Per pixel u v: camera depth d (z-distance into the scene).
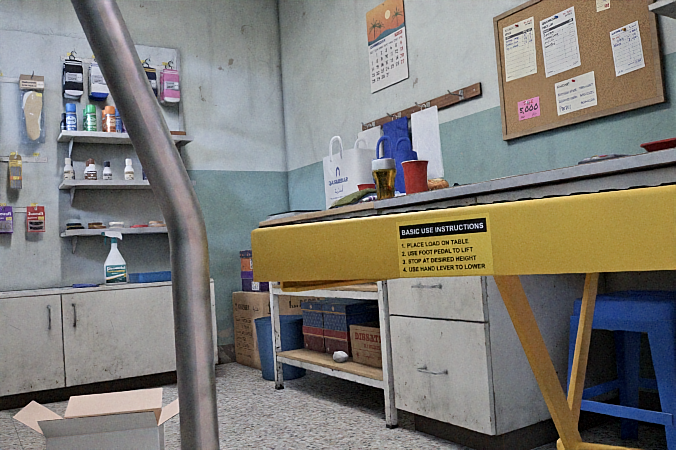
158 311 3.019
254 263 0.414
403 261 0.340
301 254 0.387
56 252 3.132
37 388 2.701
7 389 2.636
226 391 2.833
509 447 1.724
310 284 0.423
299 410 2.406
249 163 3.779
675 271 1.782
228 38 3.763
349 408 2.390
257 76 3.851
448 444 1.873
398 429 2.067
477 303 1.699
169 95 3.398
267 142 3.855
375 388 2.709
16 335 2.672
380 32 3.025
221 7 3.753
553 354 1.821
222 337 3.602
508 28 2.319
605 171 1.327
